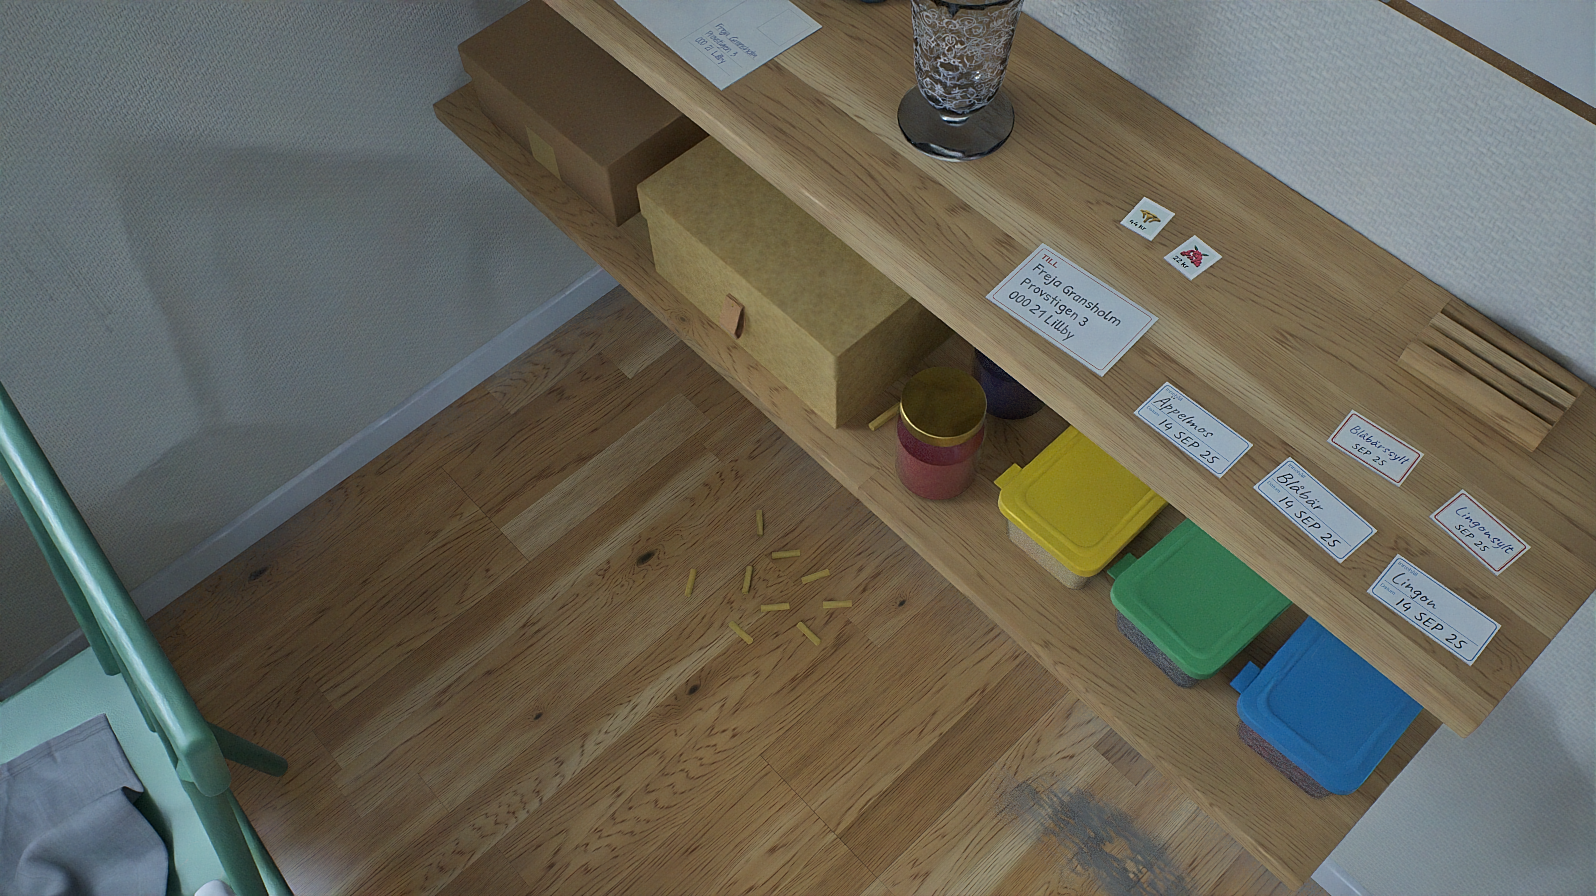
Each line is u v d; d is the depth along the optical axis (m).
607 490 1.971
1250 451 0.901
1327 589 0.848
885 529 1.927
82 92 1.345
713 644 1.842
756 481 1.973
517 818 1.725
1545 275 0.898
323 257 1.705
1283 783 1.149
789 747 1.765
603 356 2.094
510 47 1.491
